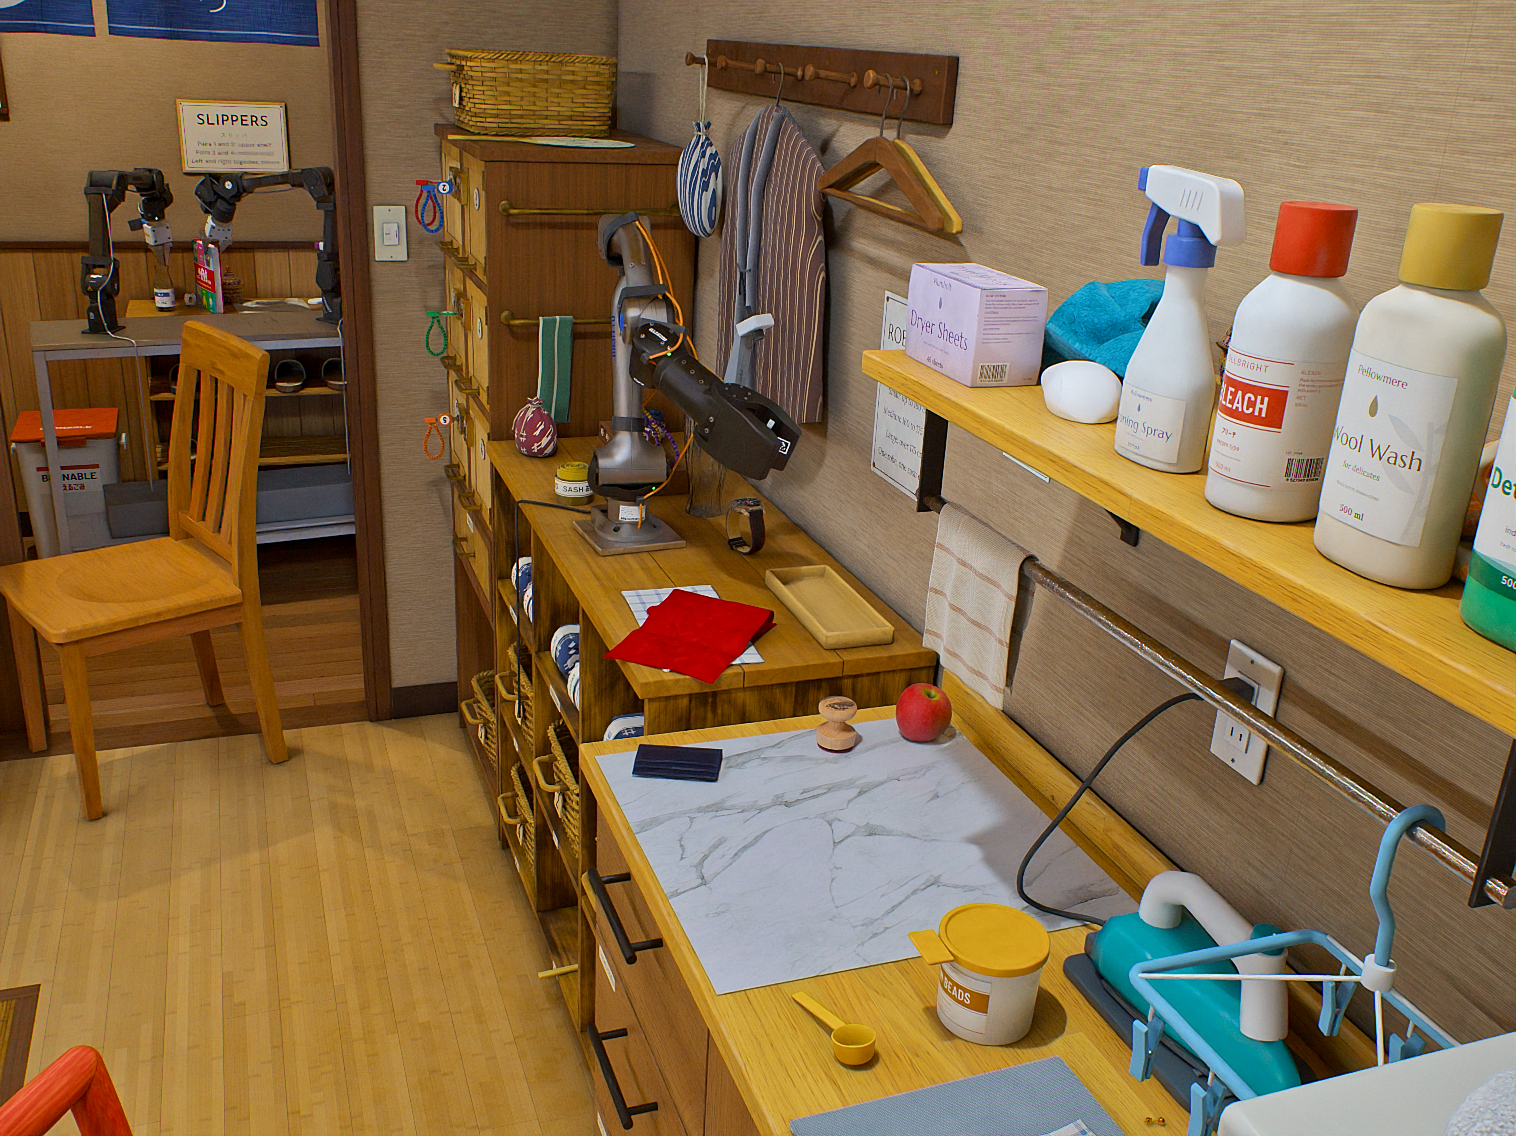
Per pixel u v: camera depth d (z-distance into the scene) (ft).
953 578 4.226
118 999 8.145
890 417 6.442
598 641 6.864
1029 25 5.096
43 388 12.199
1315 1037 3.990
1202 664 4.458
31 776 10.419
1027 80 5.138
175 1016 8.033
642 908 5.027
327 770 10.719
